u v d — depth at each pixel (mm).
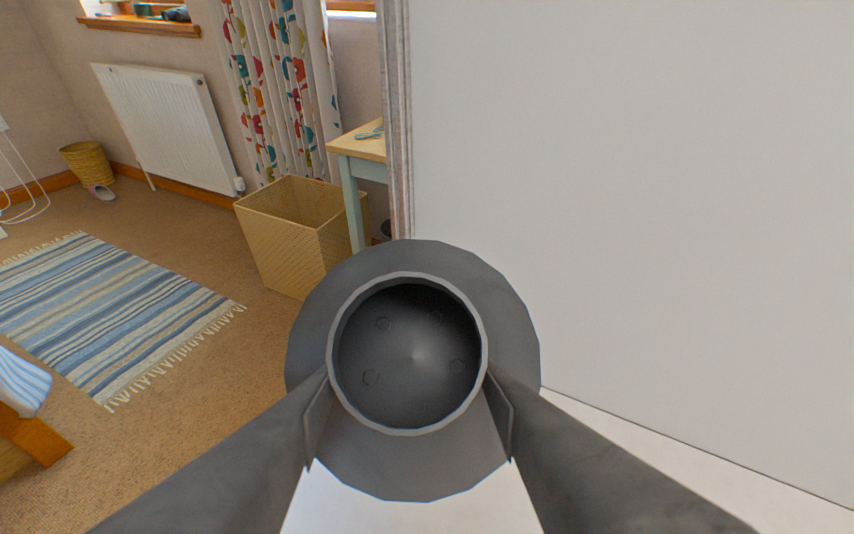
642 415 421
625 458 78
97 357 1385
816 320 285
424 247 195
